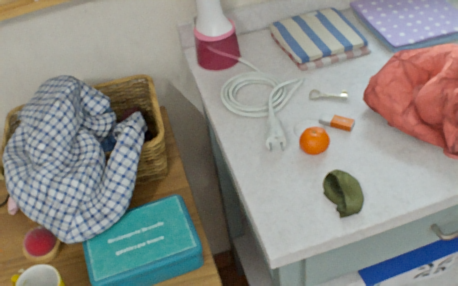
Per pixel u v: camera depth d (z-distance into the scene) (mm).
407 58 872
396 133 889
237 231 1565
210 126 1271
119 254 850
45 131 875
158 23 1126
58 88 935
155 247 854
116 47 1132
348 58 1065
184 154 1395
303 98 986
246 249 1543
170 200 928
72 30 1074
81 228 852
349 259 829
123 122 997
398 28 1075
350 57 1064
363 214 769
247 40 1159
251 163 874
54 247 923
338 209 770
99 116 988
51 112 892
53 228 858
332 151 874
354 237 758
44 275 817
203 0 1000
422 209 768
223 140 923
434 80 819
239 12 1142
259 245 1042
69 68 1129
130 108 1136
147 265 828
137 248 855
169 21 1131
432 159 834
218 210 1581
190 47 1163
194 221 962
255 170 861
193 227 879
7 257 938
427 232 853
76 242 862
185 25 1124
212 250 1702
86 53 1119
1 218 1014
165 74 1217
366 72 1027
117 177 890
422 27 1069
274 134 867
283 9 1169
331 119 913
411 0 1159
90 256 852
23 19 1022
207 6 1006
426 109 821
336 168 844
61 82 948
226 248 1716
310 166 854
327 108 957
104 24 1088
